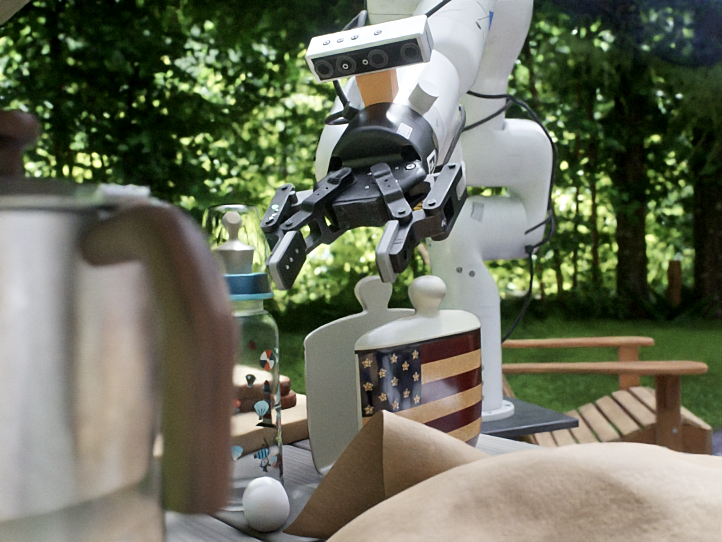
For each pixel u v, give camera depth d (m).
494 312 1.013
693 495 0.311
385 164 0.490
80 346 0.180
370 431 0.382
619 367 2.268
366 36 0.518
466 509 0.322
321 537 0.407
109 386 0.188
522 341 2.967
